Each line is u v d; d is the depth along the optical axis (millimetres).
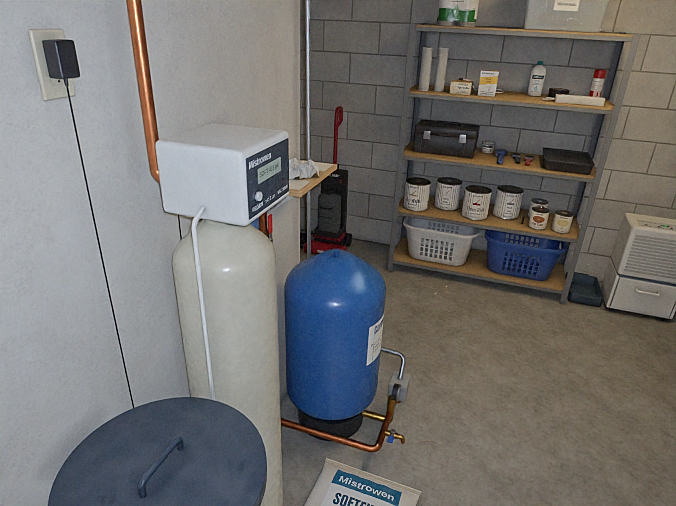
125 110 1000
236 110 1418
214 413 1092
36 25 779
